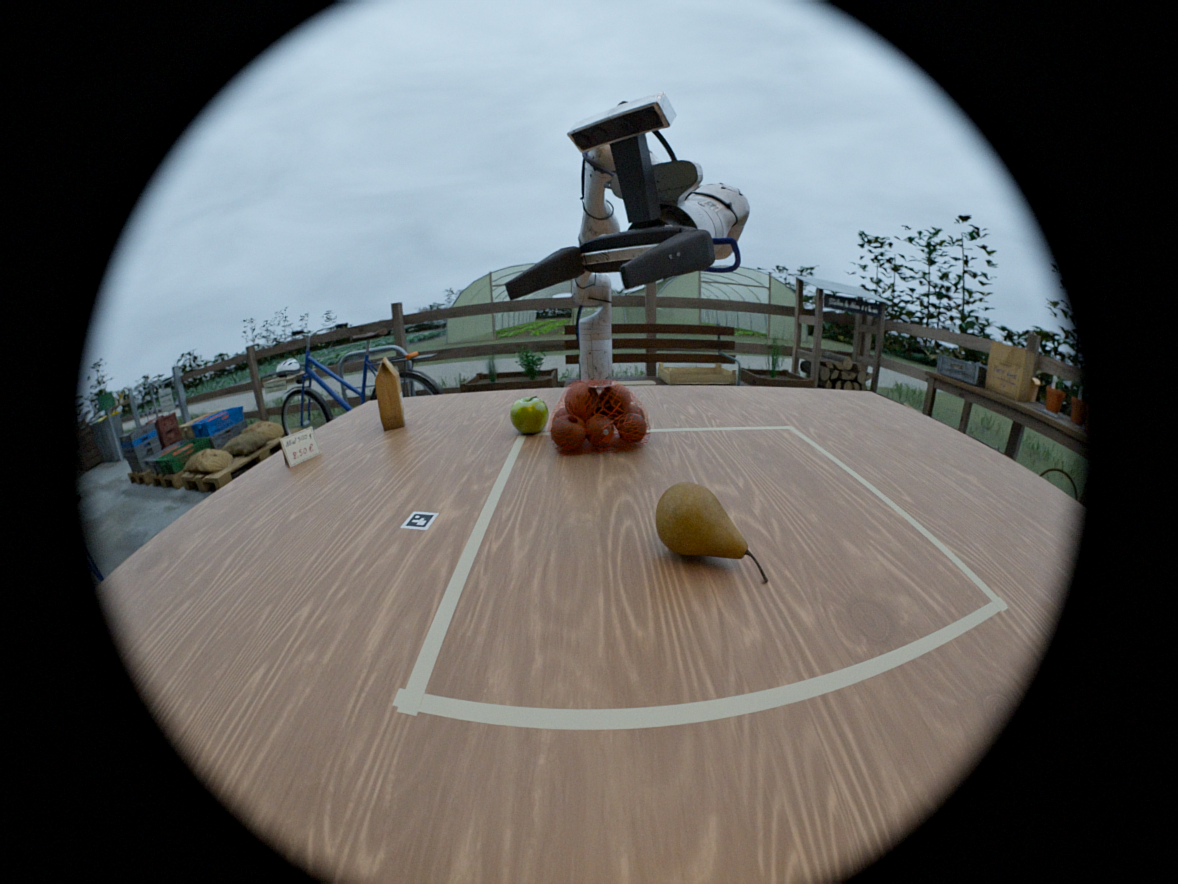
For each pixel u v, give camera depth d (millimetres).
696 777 145
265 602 260
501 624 277
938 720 117
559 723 190
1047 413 639
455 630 267
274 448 2816
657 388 1073
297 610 260
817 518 390
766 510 420
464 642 256
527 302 2696
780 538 363
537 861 100
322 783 118
